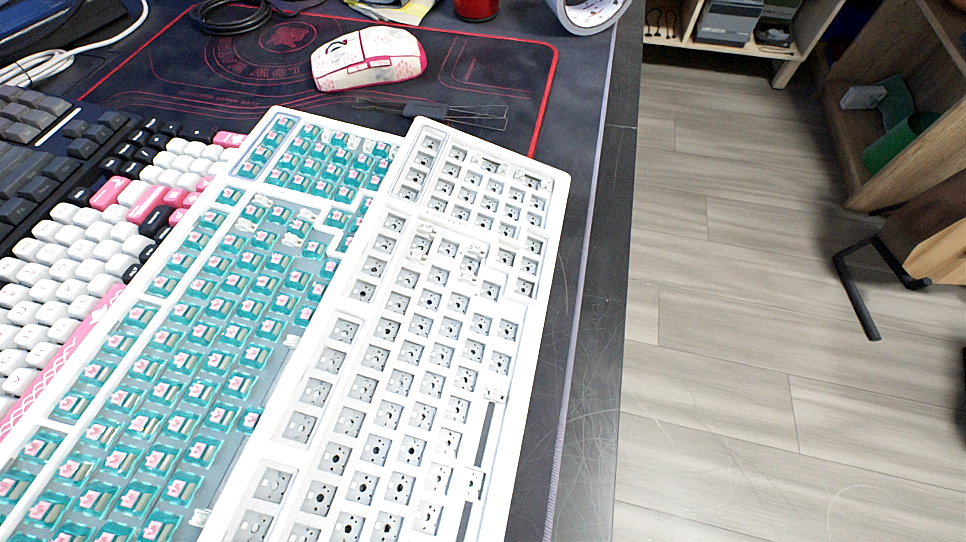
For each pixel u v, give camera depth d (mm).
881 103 1404
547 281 296
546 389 277
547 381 280
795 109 1568
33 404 229
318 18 528
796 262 1200
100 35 524
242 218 299
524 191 340
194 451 221
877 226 1267
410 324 266
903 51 1392
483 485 232
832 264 1195
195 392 239
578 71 469
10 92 381
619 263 334
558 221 324
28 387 251
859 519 859
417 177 323
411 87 449
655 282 1168
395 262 271
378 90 447
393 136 364
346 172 344
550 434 262
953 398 989
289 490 205
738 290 1152
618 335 300
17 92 384
